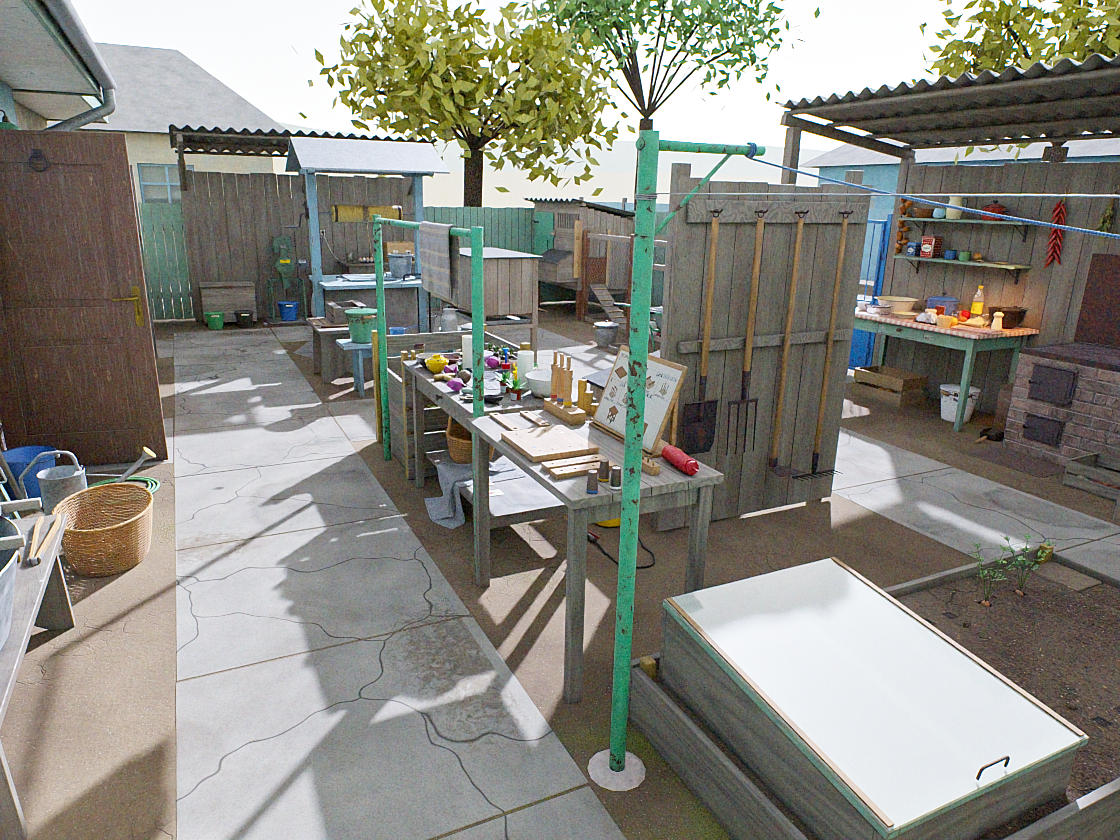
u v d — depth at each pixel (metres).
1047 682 2.429
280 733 2.377
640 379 1.893
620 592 2.070
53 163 4.166
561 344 8.778
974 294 6.150
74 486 3.770
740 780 1.954
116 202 4.289
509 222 11.503
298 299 10.317
